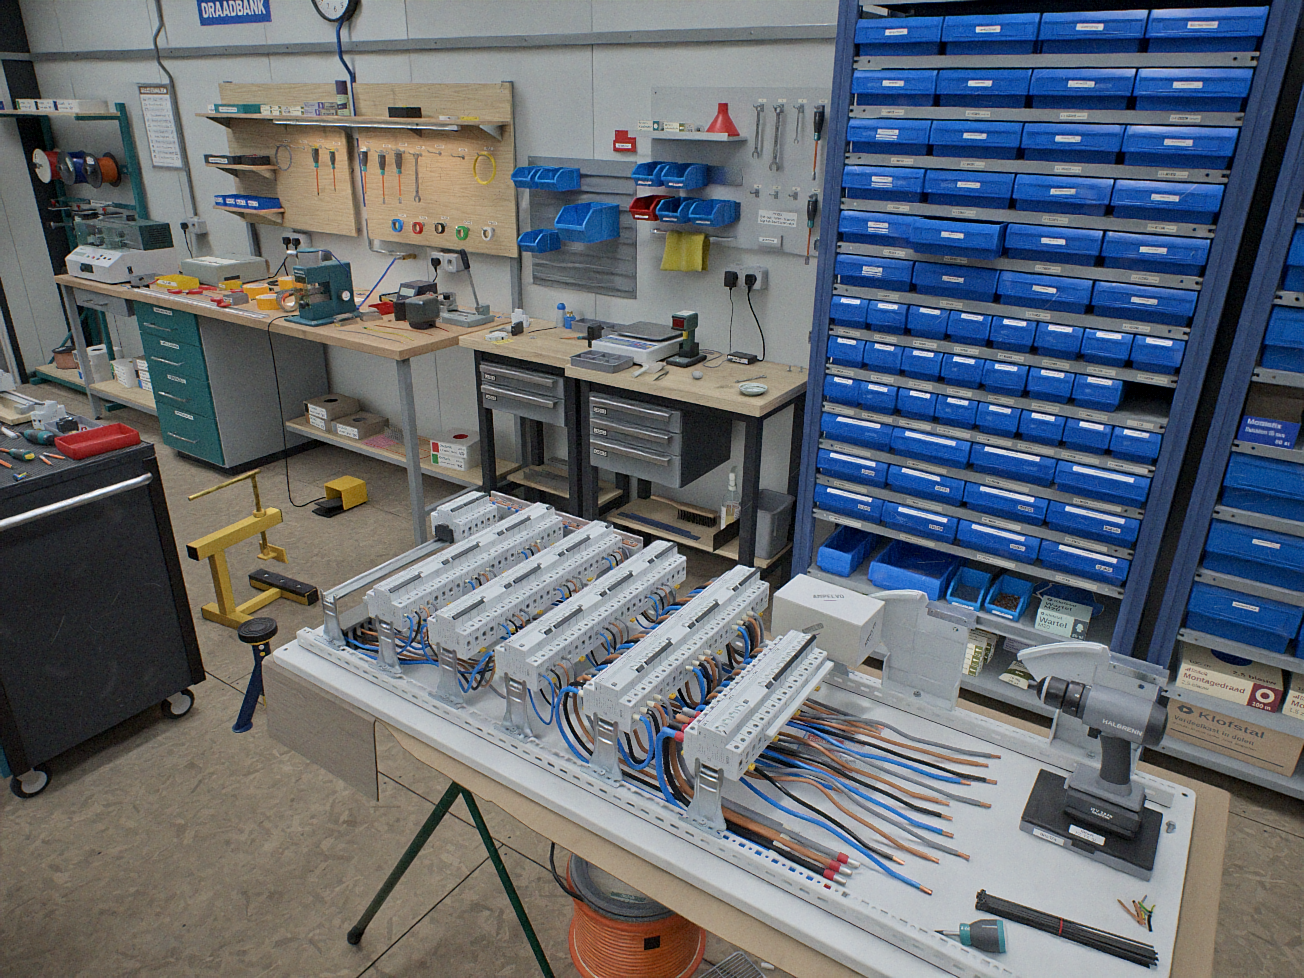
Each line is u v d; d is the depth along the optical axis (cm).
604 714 129.9
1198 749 254.5
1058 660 137.3
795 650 136.4
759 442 298.4
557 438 412.4
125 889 217.3
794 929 112.4
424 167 396.3
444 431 454.8
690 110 321.1
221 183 491.1
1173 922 113.5
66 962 198.6
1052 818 126.4
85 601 239.9
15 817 238.3
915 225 240.1
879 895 116.9
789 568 351.1
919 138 238.9
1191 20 199.0
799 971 109.1
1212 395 260.4
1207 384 260.2
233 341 437.2
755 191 317.2
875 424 273.9
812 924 112.6
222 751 264.0
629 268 358.8
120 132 529.9
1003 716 155.3
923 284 251.0
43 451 239.5
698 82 317.4
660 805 127.3
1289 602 226.5
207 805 243.7
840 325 270.4
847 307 265.1
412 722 148.0
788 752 135.3
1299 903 218.5
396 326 377.3
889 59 237.5
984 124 229.4
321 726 161.8
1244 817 245.5
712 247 335.7
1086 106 216.9
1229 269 210.4
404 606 151.0
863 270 259.4
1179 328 220.5
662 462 315.5
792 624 147.8
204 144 488.3
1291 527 220.9
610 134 344.3
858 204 254.7
